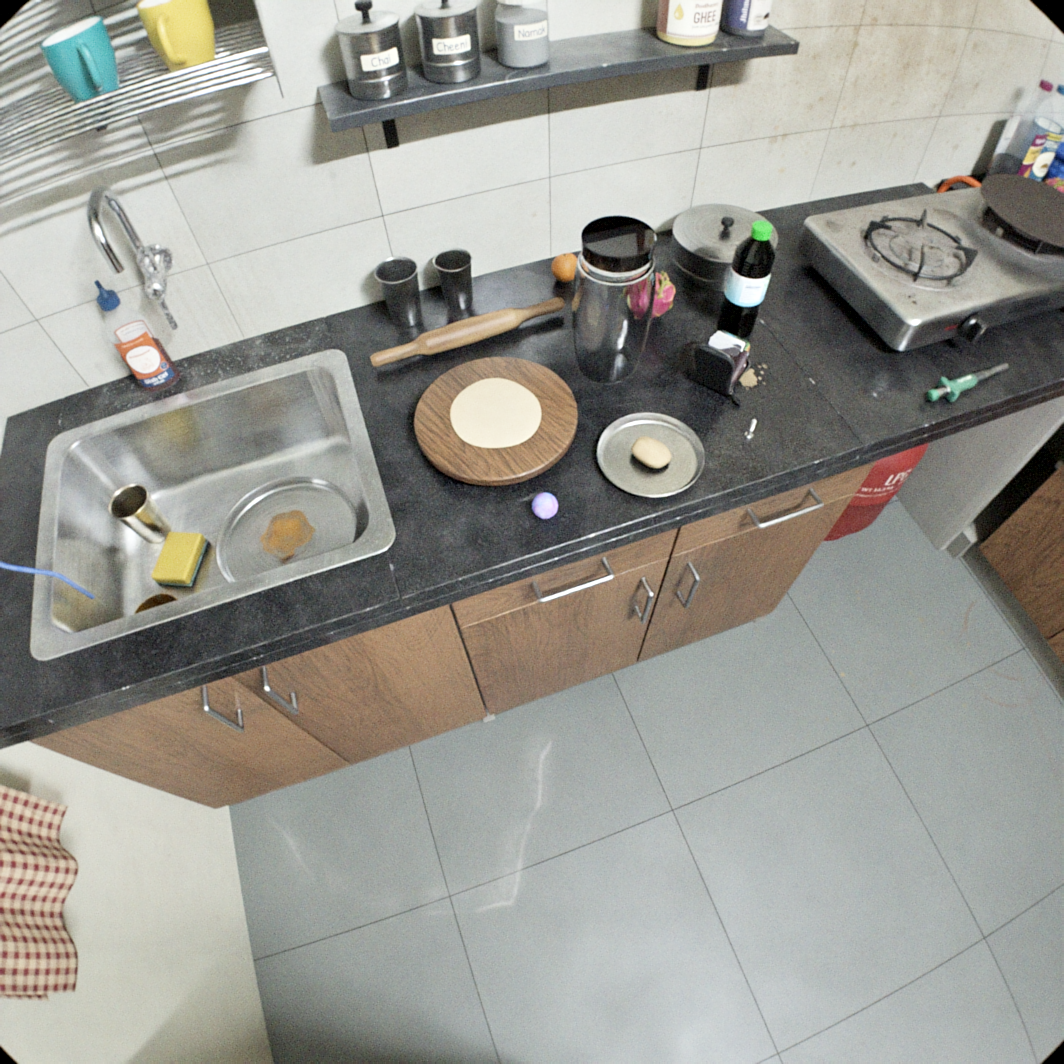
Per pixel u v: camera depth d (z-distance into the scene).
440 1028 1.231
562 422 0.932
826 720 1.541
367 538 0.879
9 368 0.983
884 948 1.265
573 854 1.408
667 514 0.894
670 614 1.327
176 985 0.995
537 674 1.351
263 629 0.814
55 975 0.641
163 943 1.012
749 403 0.986
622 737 1.543
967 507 1.617
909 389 0.992
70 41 0.535
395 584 0.841
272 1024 1.235
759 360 1.035
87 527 1.007
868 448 0.945
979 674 1.578
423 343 1.037
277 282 1.054
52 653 0.802
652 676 1.620
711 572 1.208
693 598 1.294
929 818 1.402
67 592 0.894
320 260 1.050
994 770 1.447
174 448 1.099
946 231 1.053
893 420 0.959
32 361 0.991
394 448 0.965
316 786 1.506
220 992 1.122
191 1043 0.958
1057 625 1.462
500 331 1.070
